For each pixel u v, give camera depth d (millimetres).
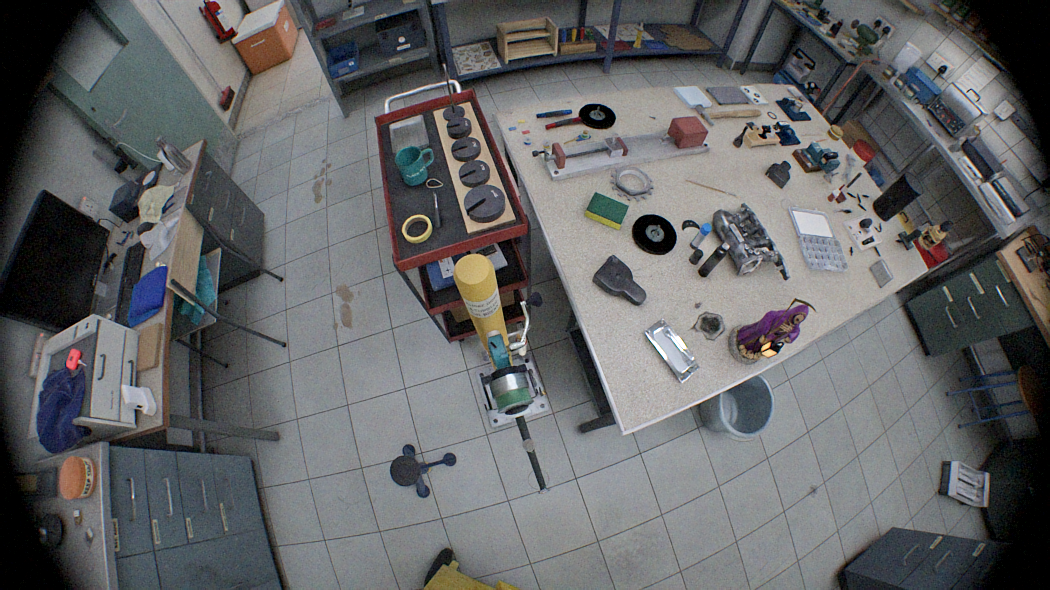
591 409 1560
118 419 707
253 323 1709
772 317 675
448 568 1122
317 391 1583
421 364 1636
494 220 952
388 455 1486
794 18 1730
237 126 2370
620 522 1379
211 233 1255
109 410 682
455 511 1403
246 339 1677
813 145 1012
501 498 1426
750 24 2069
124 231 1070
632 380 807
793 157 1081
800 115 1168
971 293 1179
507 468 1472
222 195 1440
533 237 1867
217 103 2098
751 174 1037
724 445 1481
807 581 1194
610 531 1366
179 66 1498
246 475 1281
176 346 1445
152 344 865
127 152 1116
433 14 2008
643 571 1291
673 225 956
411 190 1016
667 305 872
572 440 1513
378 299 1752
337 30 1652
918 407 1469
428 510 1402
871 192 1044
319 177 2066
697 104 1122
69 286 759
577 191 995
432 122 1124
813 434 1470
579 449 1498
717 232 929
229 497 1114
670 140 1032
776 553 1270
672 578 1271
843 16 1667
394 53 2000
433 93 2329
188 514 865
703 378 805
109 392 700
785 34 2176
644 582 1272
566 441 1512
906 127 1611
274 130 2292
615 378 810
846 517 1293
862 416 1482
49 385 598
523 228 934
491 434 1525
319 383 1598
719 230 909
